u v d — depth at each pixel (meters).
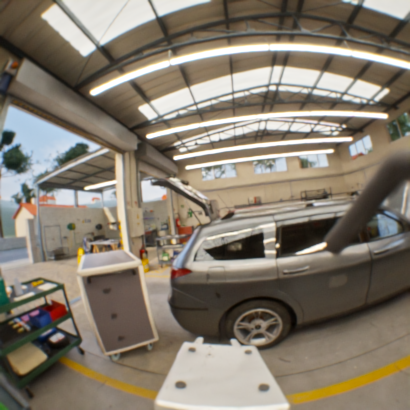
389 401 0.371
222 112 5.336
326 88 3.718
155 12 1.590
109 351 1.138
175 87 3.650
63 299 2.426
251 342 1.376
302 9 1.749
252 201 7.992
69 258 6.102
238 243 1.575
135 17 1.652
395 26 1.269
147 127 4.739
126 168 4.667
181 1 1.569
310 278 1.292
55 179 6.011
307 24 2.033
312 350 1.134
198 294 1.444
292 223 1.557
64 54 1.694
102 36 1.640
